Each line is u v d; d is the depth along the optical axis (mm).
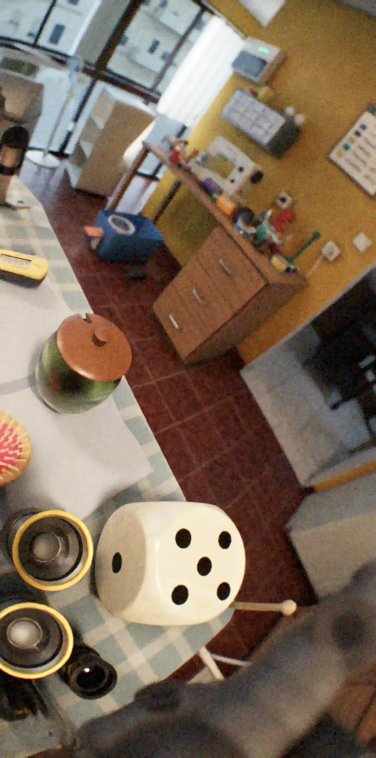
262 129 1382
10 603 155
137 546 169
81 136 2442
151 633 185
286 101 1345
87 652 130
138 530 177
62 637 134
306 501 1499
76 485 247
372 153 1040
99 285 1820
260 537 1264
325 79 1096
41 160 2478
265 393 1984
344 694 293
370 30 716
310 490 1562
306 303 1548
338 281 1373
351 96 1018
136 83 2379
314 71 1126
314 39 1023
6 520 196
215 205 1411
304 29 1036
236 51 2125
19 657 118
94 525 232
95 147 2116
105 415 304
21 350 303
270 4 1359
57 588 150
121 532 194
